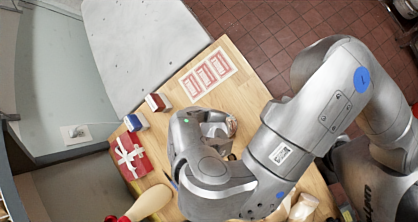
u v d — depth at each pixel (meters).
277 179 0.114
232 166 0.149
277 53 1.213
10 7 0.308
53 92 0.486
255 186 0.124
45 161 0.320
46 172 0.333
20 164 0.222
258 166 0.121
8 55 0.311
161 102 0.432
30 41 0.432
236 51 0.416
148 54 0.559
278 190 0.116
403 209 0.125
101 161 0.545
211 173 0.124
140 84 0.575
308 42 1.137
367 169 0.209
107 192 0.491
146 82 0.566
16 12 0.354
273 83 1.236
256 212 0.121
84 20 0.698
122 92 0.606
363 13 0.966
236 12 1.288
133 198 0.568
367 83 0.096
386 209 0.153
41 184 0.299
